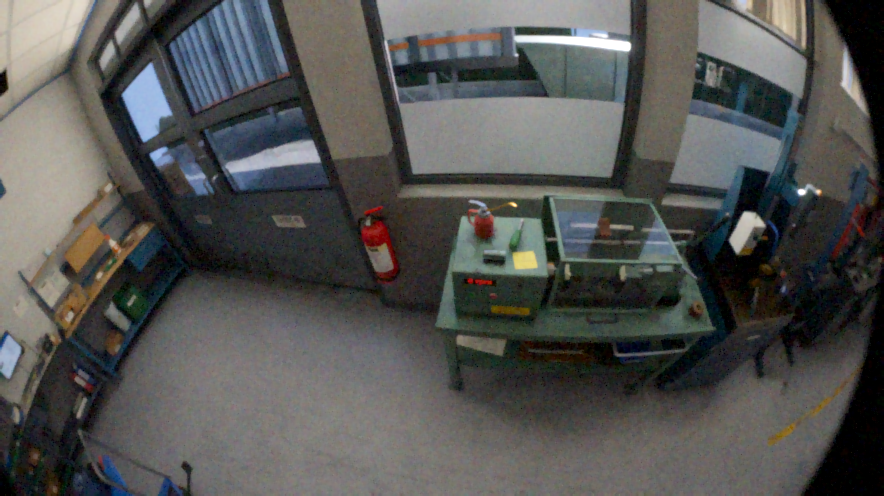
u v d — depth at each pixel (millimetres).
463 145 1268
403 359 1818
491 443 1282
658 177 929
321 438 1443
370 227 1447
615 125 972
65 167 1475
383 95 1169
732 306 719
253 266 2702
